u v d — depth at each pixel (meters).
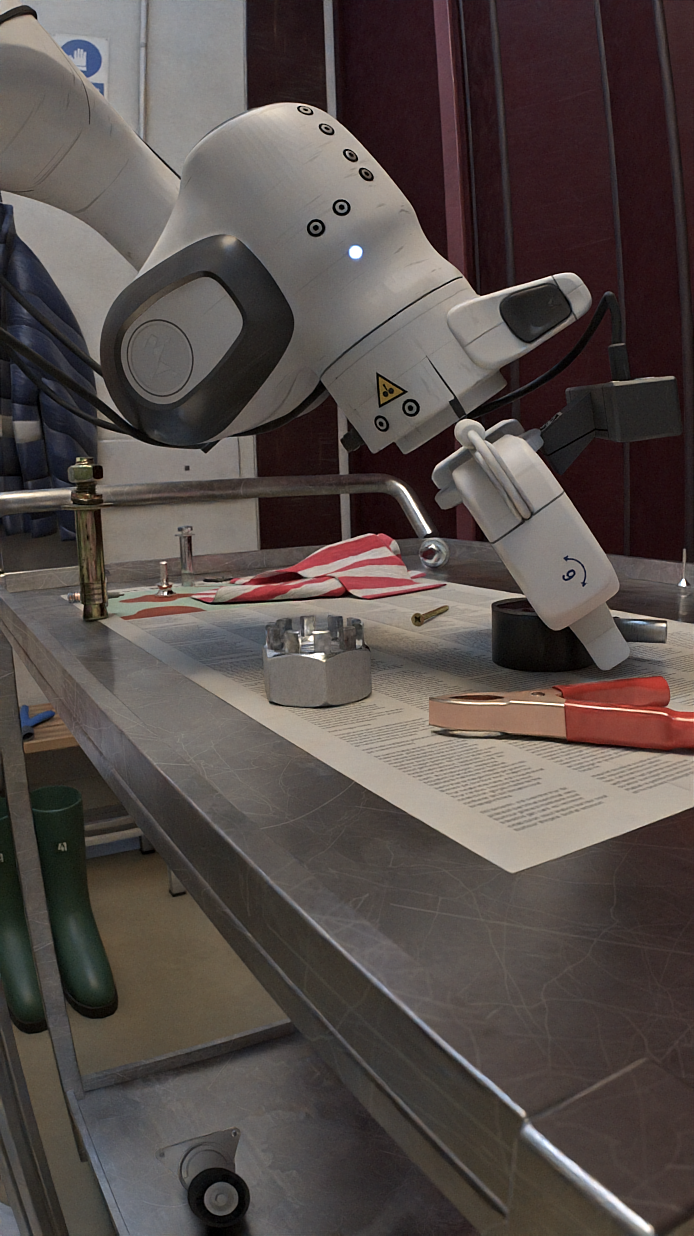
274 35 2.080
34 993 1.405
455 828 0.234
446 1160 0.113
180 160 2.029
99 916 1.832
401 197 0.372
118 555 2.114
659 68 1.173
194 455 2.155
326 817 0.246
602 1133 0.090
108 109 0.441
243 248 0.366
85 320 1.985
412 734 0.323
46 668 0.422
